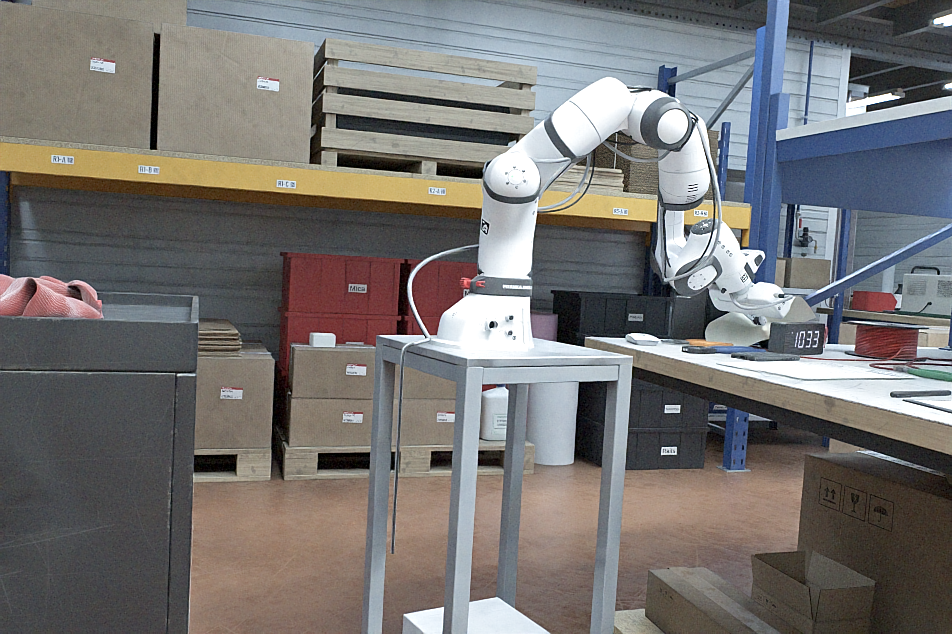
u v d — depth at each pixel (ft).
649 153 14.308
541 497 12.279
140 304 3.985
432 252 16.362
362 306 13.908
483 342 5.452
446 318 5.530
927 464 3.923
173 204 14.842
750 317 6.779
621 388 5.492
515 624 5.978
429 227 16.319
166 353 2.667
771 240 7.126
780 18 7.112
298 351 12.411
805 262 16.946
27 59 10.868
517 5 16.506
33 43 10.877
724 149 15.919
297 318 13.597
